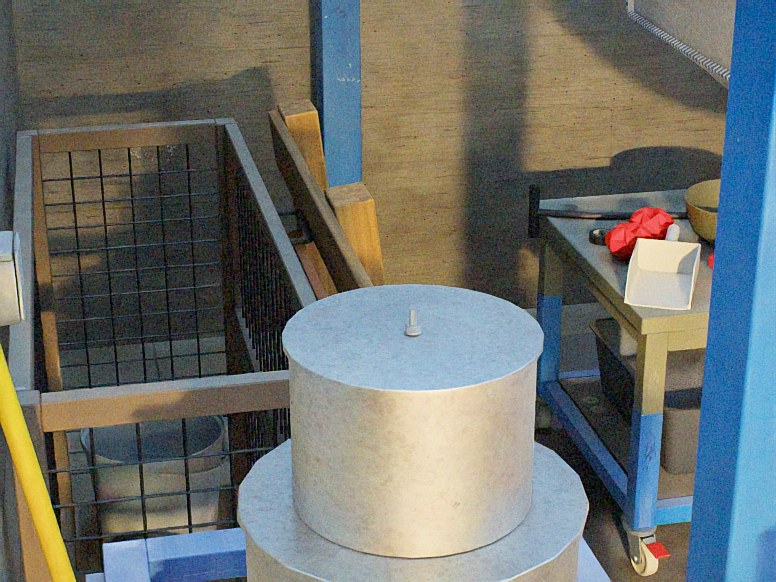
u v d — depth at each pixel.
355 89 3.795
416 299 1.064
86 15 3.905
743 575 1.560
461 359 0.970
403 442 0.947
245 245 2.808
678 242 2.970
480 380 0.941
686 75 4.340
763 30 1.369
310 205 2.317
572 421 3.345
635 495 2.963
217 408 1.834
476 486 0.971
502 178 4.337
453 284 4.432
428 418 0.940
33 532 1.844
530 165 4.340
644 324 2.796
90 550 2.957
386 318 1.033
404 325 1.021
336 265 2.135
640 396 2.890
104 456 2.986
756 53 1.387
